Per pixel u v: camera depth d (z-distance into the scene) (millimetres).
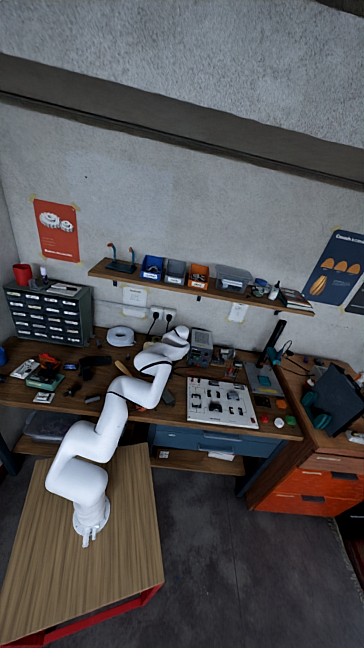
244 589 1223
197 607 1139
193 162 991
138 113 740
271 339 1307
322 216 1109
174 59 503
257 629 1117
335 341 1557
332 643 1126
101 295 1376
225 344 1586
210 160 987
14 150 975
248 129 643
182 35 483
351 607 1245
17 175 1027
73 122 920
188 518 1436
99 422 670
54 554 691
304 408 1168
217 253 1219
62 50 497
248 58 500
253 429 1061
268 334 1530
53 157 988
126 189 1054
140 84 526
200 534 1381
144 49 495
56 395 1009
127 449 994
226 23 472
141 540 756
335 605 1239
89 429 662
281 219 1119
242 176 1019
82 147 966
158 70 513
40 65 525
